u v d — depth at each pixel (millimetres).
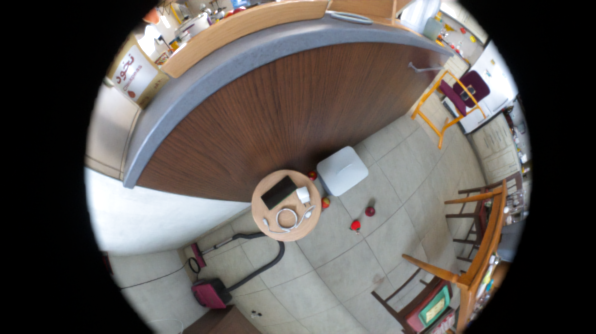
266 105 241
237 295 700
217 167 309
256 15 104
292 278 767
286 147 450
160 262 442
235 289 720
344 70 252
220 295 575
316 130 461
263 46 116
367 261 776
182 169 219
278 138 374
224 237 865
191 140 186
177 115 116
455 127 1081
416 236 787
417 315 237
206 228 721
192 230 581
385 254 778
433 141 1024
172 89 113
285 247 842
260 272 754
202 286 551
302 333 560
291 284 751
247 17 100
